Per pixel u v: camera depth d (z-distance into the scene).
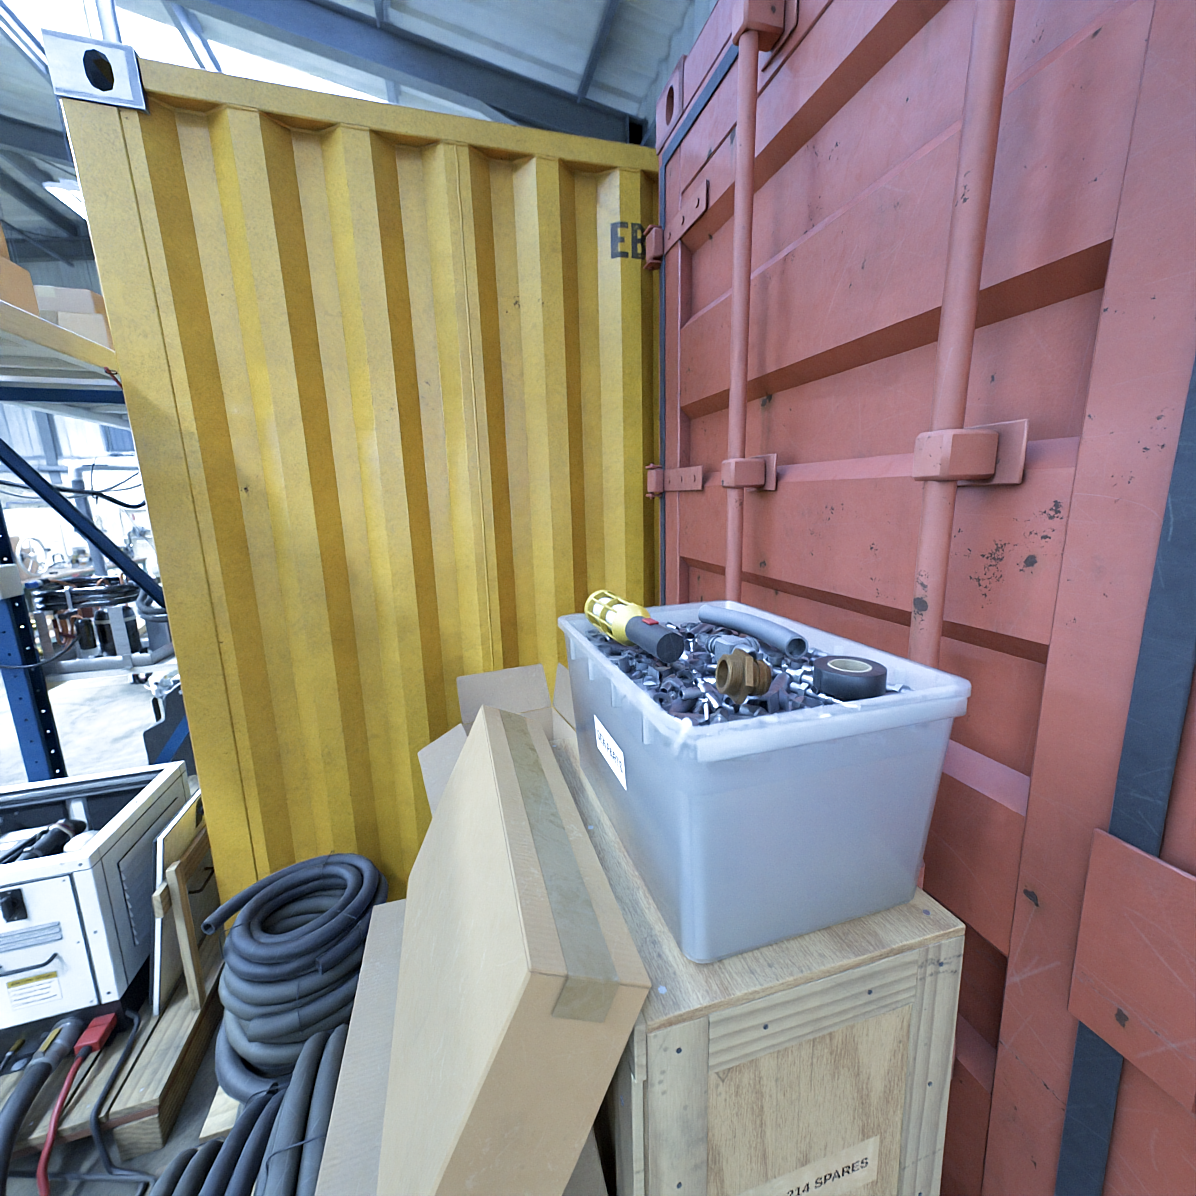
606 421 1.707
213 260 1.365
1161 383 0.482
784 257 0.964
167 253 1.306
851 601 0.880
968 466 0.604
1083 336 0.565
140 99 1.238
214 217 1.351
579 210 1.583
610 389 1.682
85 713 4.172
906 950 0.545
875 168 0.801
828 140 0.887
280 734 1.611
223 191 1.339
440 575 1.658
